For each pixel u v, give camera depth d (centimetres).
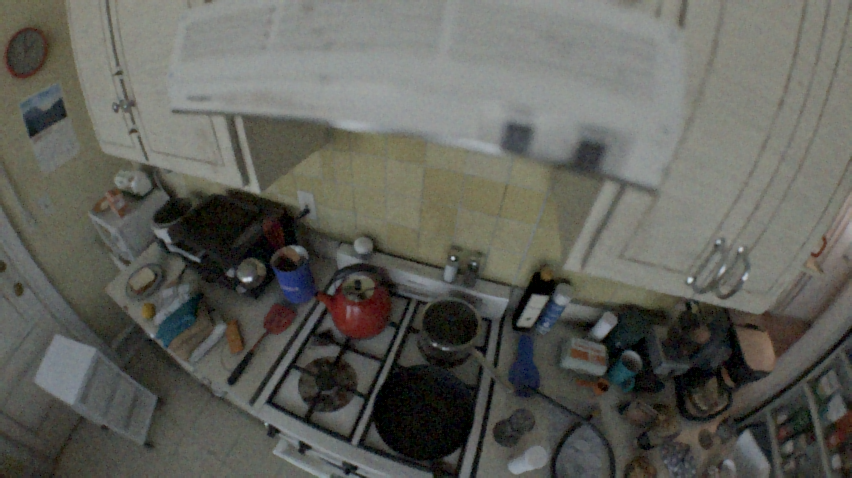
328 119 27.5
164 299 85.7
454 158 73.4
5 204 56.5
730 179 26.2
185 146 55.7
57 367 70.9
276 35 25.2
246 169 56.2
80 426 91.5
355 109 26.1
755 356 43.8
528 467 49.7
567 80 20.1
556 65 19.9
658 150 19.2
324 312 93.6
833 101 11.9
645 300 79.2
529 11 19.5
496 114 22.5
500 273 91.7
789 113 17.5
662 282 38.9
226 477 104.6
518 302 94.4
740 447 69.1
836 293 122.5
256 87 27.6
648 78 17.9
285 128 61.6
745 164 24.2
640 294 78.5
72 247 101.3
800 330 155.7
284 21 24.7
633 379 66.7
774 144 20.7
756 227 27.3
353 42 23.6
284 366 77.4
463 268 95.4
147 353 148.9
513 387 65.2
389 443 59.5
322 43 24.2
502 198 76.0
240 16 25.9
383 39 23.1
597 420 65.5
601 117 19.9
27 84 54.6
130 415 113.1
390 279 99.0
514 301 94.7
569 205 50.5
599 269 41.7
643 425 60.3
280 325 86.5
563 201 55.2
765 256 28.5
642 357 72.8
